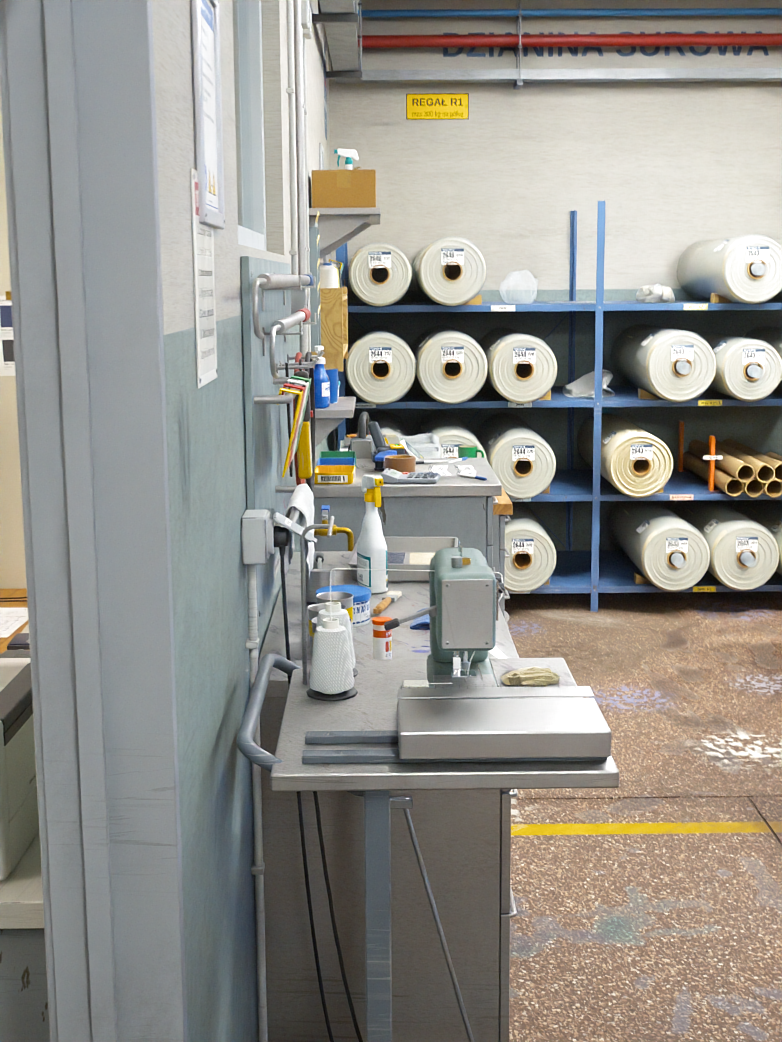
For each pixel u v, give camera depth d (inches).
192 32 70.60
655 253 284.19
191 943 67.83
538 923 134.69
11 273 59.29
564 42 271.84
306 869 99.36
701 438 290.75
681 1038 114.18
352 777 72.15
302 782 72.16
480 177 281.18
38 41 57.47
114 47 57.55
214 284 78.81
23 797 80.96
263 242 136.89
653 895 140.62
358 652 105.96
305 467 123.96
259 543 93.73
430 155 280.33
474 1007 103.86
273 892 102.11
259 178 137.02
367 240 283.01
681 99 279.11
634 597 271.57
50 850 63.44
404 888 102.19
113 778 62.90
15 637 120.12
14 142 58.14
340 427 253.66
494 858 101.88
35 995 76.81
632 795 167.80
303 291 147.12
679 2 275.96
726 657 228.34
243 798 93.97
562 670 90.79
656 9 271.87
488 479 168.90
